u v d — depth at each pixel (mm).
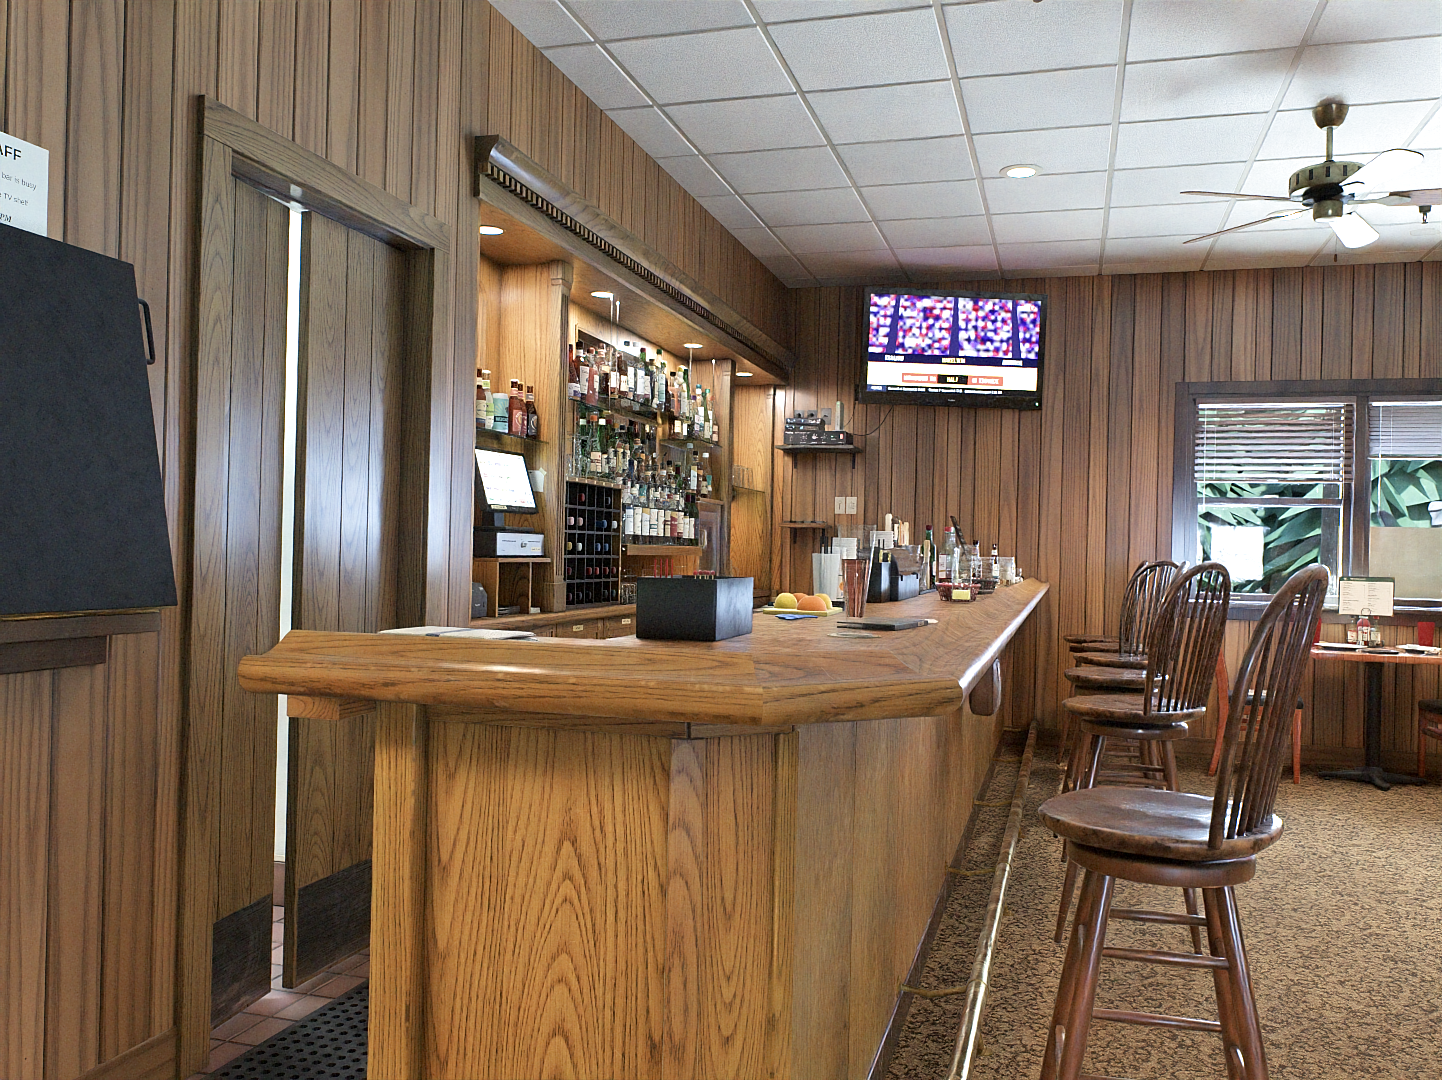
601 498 5244
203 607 2644
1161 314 7339
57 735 2296
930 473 7736
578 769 1692
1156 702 3909
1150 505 7344
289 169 2897
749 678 1403
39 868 2263
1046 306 7422
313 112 3018
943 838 3962
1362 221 4885
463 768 1745
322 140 3057
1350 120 4756
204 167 2616
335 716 1664
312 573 3163
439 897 1755
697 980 1645
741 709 1344
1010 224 6361
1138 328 7372
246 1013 3003
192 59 2603
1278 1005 3218
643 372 5747
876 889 2565
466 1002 1741
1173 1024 2311
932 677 1478
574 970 1691
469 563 3855
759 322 7312
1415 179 5461
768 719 1347
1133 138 5018
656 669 1447
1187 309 7291
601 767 1682
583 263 4706
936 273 7509
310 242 3125
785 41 4146
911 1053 2851
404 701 1489
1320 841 5133
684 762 1642
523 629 4428
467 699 1449
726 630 2001
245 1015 2986
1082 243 6712
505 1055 1722
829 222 6406
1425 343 6914
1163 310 7331
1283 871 4618
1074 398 7479
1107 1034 2993
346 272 3280
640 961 1663
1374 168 4202
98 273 2296
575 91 4582
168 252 2553
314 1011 3014
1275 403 7100
